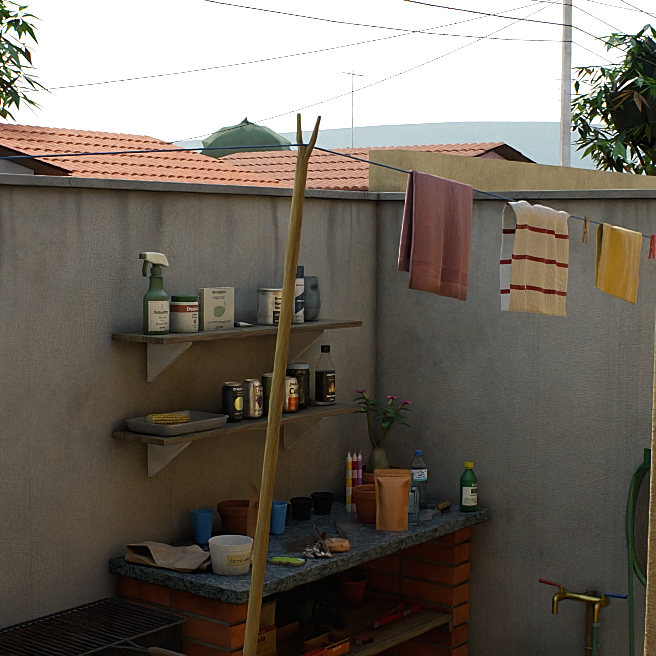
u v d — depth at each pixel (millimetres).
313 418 4106
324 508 4326
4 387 3372
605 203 4132
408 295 4630
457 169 5124
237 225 4081
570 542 4281
